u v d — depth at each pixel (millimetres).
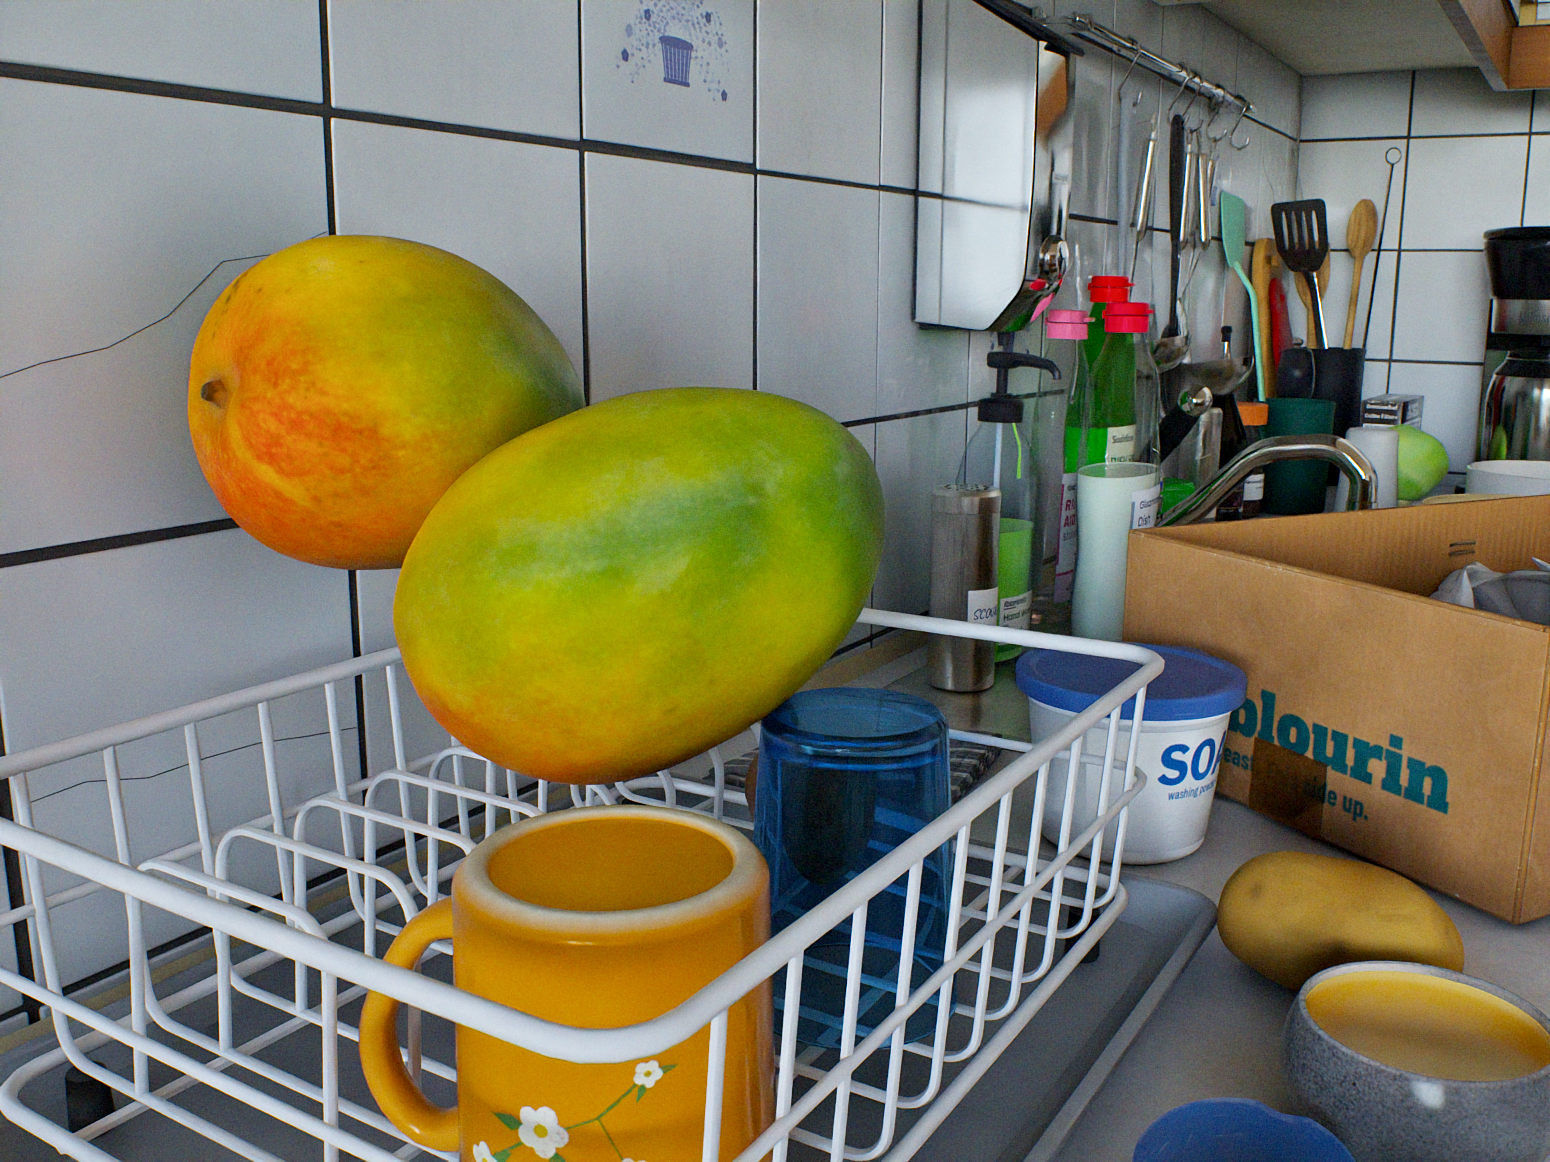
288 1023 448
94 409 467
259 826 483
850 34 869
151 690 499
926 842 349
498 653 385
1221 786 720
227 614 523
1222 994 520
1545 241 1557
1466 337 1919
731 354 796
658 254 726
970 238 951
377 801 600
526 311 481
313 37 525
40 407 450
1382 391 1990
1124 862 638
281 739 552
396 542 456
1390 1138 392
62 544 463
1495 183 1865
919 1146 384
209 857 465
